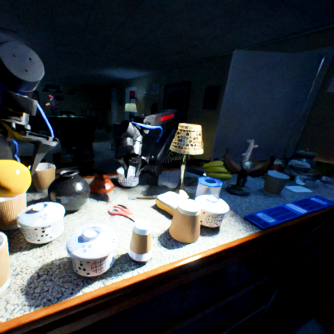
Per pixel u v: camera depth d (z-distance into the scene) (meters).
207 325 0.866
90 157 3.354
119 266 0.456
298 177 1.084
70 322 0.381
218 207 0.593
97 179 0.807
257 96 1.745
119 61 3.513
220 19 1.590
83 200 0.633
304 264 1.033
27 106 0.281
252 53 1.608
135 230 0.444
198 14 1.535
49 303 0.362
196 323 0.870
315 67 1.627
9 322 0.324
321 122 1.659
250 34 1.845
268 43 1.982
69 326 0.383
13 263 0.441
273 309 1.145
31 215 0.474
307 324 1.341
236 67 1.657
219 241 0.572
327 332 1.301
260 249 0.663
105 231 0.438
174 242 0.552
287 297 1.176
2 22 2.043
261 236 0.617
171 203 0.730
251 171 0.861
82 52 3.065
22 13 1.777
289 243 0.848
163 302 0.663
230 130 1.886
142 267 0.459
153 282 0.450
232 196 0.883
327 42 1.564
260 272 0.821
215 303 0.663
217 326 0.865
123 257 0.484
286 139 1.895
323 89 1.621
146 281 0.435
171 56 2.878
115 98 7.772
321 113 1.652
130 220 0.639
